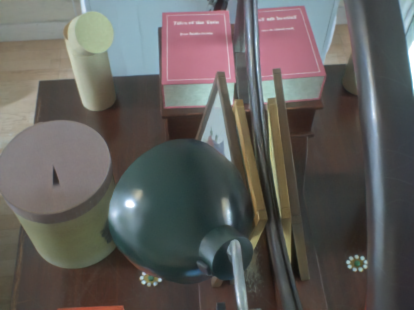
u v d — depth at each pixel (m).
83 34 1.037
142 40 1.685
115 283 1.002
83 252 0.971
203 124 1.020
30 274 1.012
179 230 0.461
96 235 0.951
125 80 1.284
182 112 1.034
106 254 1.026
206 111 0.990
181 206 0.460
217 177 0.478
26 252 1.037
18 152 0.898
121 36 1.663
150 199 0.468
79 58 1.095
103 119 1.218
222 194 0.475
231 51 1.029
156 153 0.494
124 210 0.481
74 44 1.051
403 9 1.107
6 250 1.888
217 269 0.449
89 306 0.978
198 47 1.035
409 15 1.112
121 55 1.731
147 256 0.477
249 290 0.935
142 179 0.477
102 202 0.902
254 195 0.768
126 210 0.479
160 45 1.134
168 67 1.006
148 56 1.743
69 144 0.907
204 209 0.464
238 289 0.403
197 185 0.467
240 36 1.017
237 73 1.056
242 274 0.410
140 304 0.980
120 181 0.495
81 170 0.878
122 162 1.153
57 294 0.991
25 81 2.328
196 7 1.594
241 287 0.403
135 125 1.208
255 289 0.936
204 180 0.470
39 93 1.261
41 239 0.927
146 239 0.469
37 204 0.843
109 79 1.181
